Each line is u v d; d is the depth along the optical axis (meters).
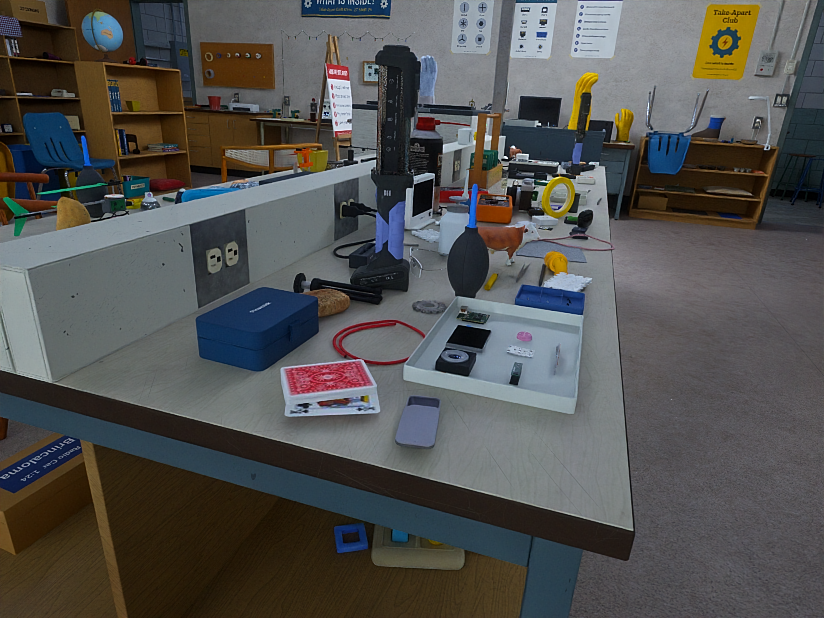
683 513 1.504
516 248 0.995
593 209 1.623
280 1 6.498
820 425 1.976
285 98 6.847
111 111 4.472
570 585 0.445
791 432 1.922
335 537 1.032
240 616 0.878
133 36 7.306
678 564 1.333
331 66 4.340
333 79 4.380
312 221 0.999
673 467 1.697
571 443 0.484
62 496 1.035
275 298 0.657
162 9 8.037
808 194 7.667
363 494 0.493
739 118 5.453
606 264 1.052
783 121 5.339
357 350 0.639
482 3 5.826
